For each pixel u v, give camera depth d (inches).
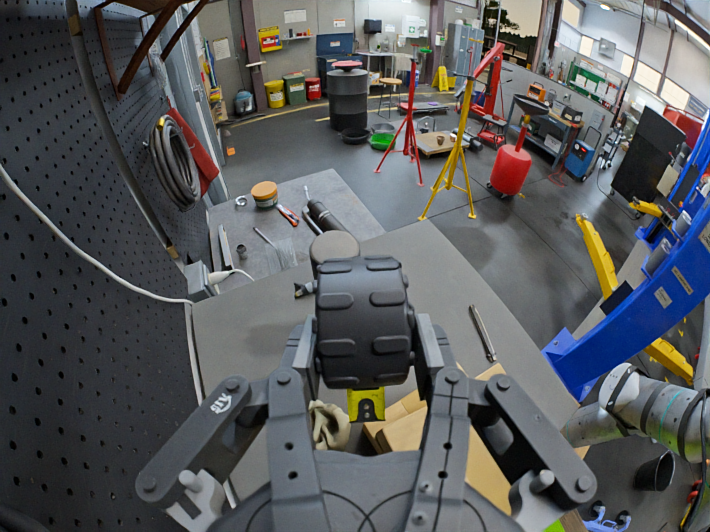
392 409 12.41
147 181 18.19
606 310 44.11
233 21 127.69
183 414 11.98
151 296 13.50
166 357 13.27
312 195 44.77
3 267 3.09
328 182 47.22
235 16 125.32
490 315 19.95
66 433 3.61
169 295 17.48
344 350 3.93
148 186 18.26
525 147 140.24
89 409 5.27
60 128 6.37
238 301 21.39
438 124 153.72
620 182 101.10
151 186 18.98
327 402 16.19
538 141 129.12
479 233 88.31
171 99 53.41
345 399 16.32
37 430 2.50
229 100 172.94
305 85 181.19
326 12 148.92
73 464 3.13
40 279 4.91
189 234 28.01
